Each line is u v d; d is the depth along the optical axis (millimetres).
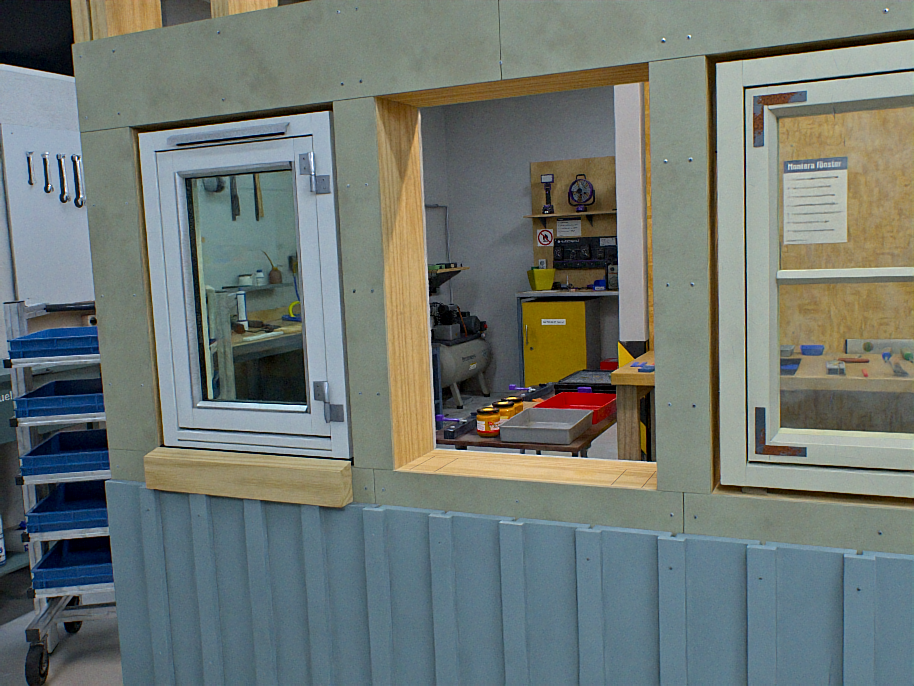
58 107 4107
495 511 1661
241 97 1783
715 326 1525
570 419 3427
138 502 2005
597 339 7367
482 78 1567
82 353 2800
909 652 1370
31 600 3549
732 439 1473
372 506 1752
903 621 1368
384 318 1709
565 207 7441
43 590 2843
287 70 1731
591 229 7372
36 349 2770
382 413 1737
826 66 1347
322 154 1732
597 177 7298
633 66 1480
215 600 1932
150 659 2050
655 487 1547
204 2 4996
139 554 2023
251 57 1762
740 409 1462
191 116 1840
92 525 2861
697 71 1416
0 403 3232
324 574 1800
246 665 1931
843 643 1394
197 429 1974
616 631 1566
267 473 1816
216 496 1908
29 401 2794
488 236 7774
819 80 1374
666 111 1444
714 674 1502
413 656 1749
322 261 1762
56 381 3159
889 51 1310
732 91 1407
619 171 3431
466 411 7061
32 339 2766
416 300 1825
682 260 1462
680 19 1418
